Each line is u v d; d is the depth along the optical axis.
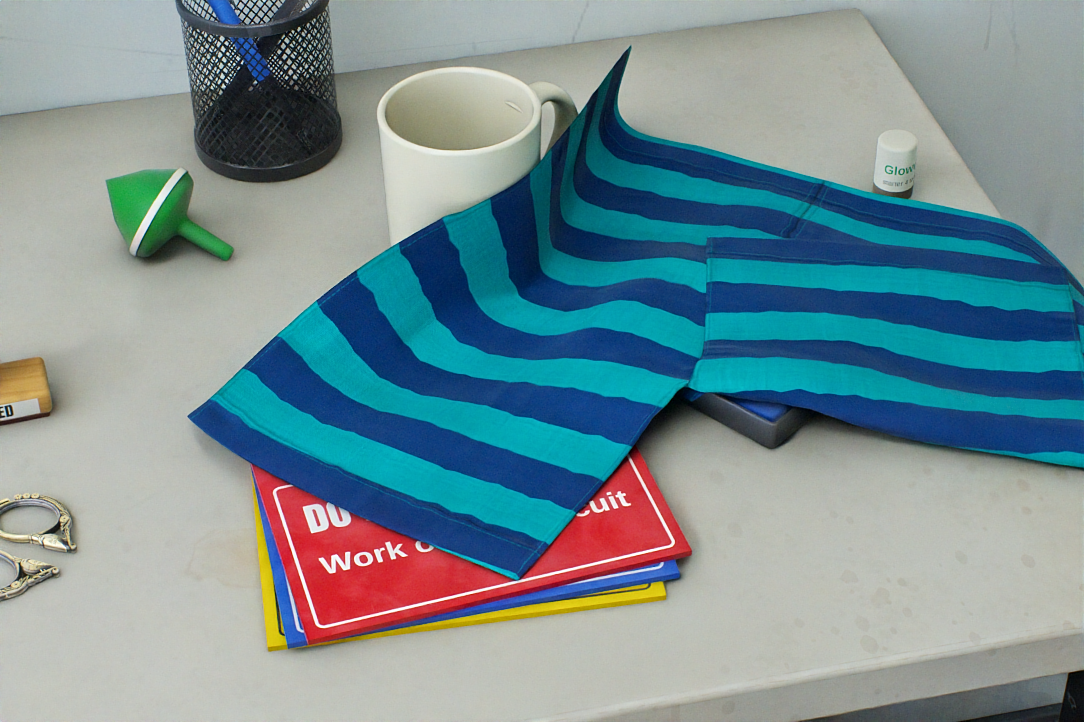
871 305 1.036
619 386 0.984
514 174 1.023
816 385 0.971
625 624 0.896
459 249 1.029
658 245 1.090
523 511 0.934
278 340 1.007
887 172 1.120
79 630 0.898
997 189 1.415
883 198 1.127
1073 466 0.963
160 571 0.925
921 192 1.139
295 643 0.883
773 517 0.946
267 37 1.099
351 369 1.015
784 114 1.200
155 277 1.090
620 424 0.970
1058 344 1.030
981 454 0.976
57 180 1.159
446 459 0.961
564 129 1.092
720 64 1.243
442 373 1.021
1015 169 1.407
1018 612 0.899
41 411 1.000
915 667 0.884
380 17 1.231
